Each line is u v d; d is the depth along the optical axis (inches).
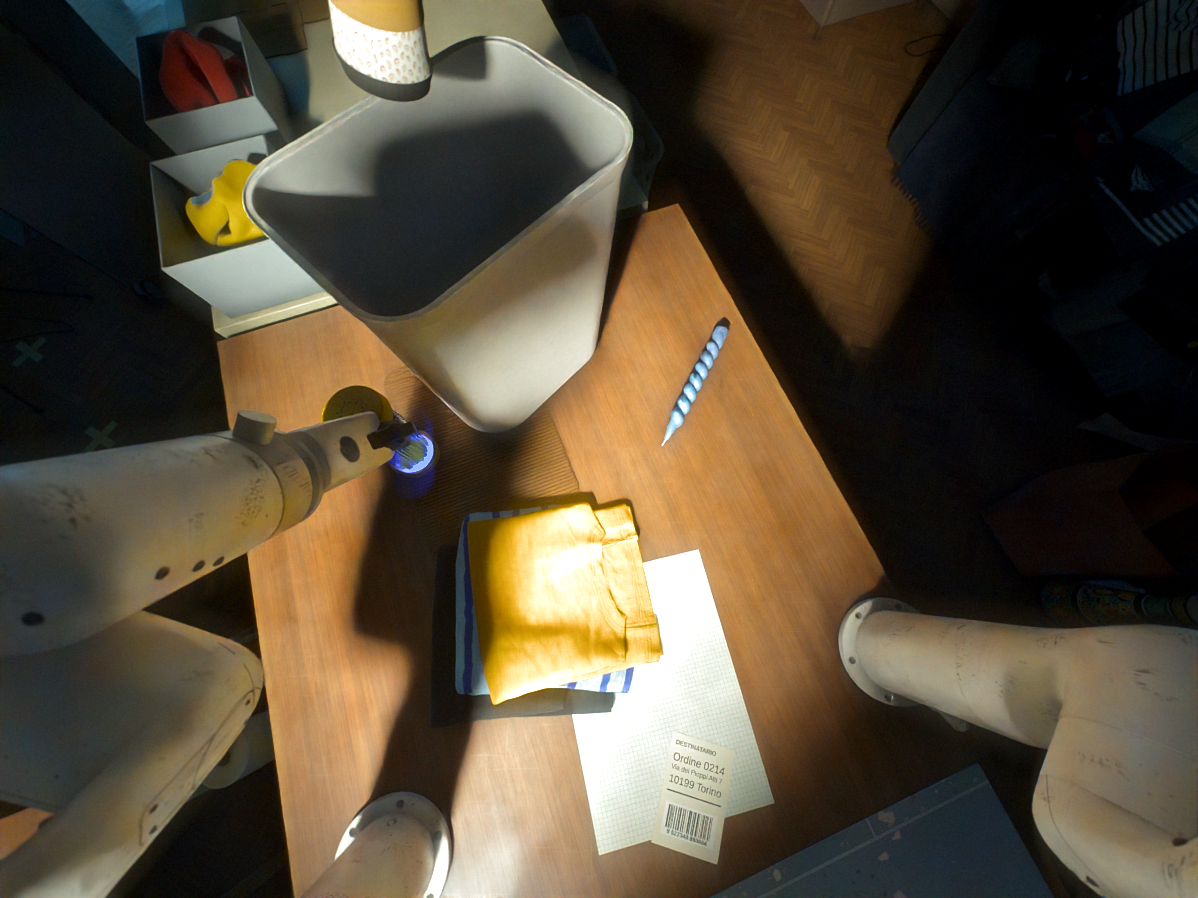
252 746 26.17
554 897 17.18
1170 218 40.30
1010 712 12.62
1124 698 9.69
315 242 14.82
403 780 18.31
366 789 18.21
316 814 17.94
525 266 13.26
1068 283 46.42
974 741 18.88
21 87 38.50
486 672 18.02
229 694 7.56
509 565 19.78
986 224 54.35
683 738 18.79
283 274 23.60
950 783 18.34
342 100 30.31
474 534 19.61
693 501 21.97
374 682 19.41
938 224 59.38
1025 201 49.96
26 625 5.71
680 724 18.98
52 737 6.24
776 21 78.27
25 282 60.57
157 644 7.41
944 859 17.56
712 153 68.73
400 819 17.18
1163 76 41.09
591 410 23.43
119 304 59.63
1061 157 46.25
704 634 20.08
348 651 19.78
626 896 17.20
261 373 23.96
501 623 19.01
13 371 56.49
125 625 7.47
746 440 22.97
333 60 31.50
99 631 6.52
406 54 10.72
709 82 73.53
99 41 46.58
